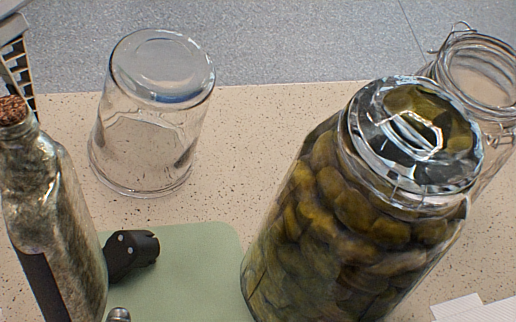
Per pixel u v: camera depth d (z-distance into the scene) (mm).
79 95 1025
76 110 1012
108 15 2330
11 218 594
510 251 1049
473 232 1051
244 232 975
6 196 599
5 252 895
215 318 905
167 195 978
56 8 2301
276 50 2405
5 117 568
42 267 613
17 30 579
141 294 901
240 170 1020
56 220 601
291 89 1108
